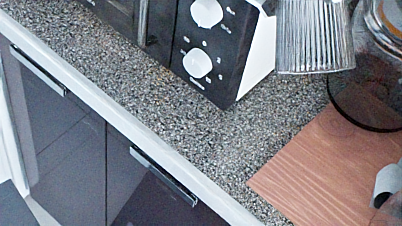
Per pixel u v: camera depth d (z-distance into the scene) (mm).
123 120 1013
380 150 973
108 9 1043
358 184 950
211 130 1000
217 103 991
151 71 1050
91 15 1104
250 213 940
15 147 1703
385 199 932
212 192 954
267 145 986
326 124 995
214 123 1005
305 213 932
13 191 1174
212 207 980
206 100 1024
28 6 1118
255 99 1022
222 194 952
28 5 1119
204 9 831
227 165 973
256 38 881
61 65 1060
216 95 979
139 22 937
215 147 987
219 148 986
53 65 1070
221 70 927
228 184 960
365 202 937
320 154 973
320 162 967
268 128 999
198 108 1018
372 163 964
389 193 937
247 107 1016
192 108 1018
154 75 1047
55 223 1941
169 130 1002
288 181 955
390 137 982
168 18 939
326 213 931
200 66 925
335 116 1001
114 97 1031
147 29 951
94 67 1057
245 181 961
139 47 1051
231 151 983
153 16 963
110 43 1077
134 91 1034
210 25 844
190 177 970
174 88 1035
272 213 938
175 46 973
